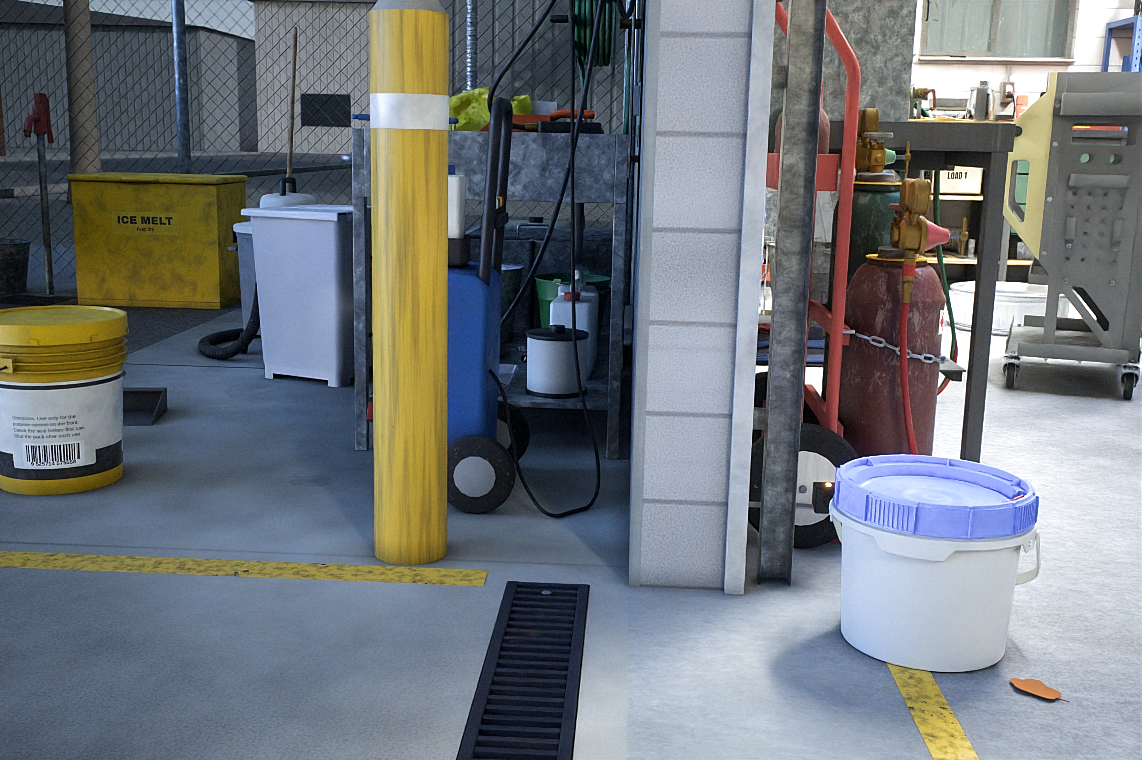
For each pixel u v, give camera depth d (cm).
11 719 162.0
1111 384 411.4
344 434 319.6
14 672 175.9
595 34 265.1
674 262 203.1
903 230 226.4
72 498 259.2
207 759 152.5
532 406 301.8
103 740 156.8
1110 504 271.3
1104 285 383.1
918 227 225.9
